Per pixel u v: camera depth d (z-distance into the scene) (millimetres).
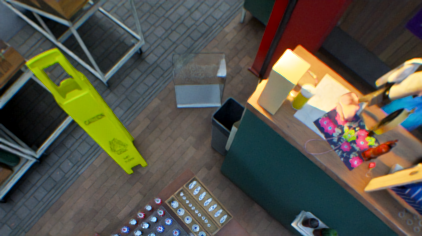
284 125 684
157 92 1647
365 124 689
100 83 1647
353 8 1321
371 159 677
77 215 1538
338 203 793
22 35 1680
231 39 1705
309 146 678
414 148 684
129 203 1554
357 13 1327
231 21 1725
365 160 671
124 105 1630
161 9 1724
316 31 1128
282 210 1278
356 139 681
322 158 675
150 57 1676
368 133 677
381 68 1482
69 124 1609
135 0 1729
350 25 1407
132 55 1675
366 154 654
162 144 1603
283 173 908
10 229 1521
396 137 687
